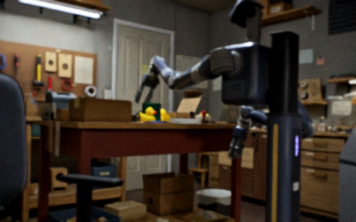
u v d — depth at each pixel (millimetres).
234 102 1571
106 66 4081
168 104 4647
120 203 2147
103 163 3743
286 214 1466
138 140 1702
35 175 3587
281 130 1476
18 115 1288
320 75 3796
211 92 5075
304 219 3212
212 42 5084
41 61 3592
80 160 1511
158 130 1777
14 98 1276
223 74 1526
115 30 4136
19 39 3482
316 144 3171
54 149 1777
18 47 3452
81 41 3888
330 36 3721
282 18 4089
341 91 3616
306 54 3929
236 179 2130
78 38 3866
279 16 4015
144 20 4407
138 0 4350
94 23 3984
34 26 3572
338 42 3653
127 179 4269
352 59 3538
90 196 1292
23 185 1288
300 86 3815
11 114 1261
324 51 3768
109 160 4113
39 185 1907
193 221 2031
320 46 3805
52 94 1810
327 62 3739
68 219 2009
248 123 1912
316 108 3823
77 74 3833
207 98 5099
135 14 4324
